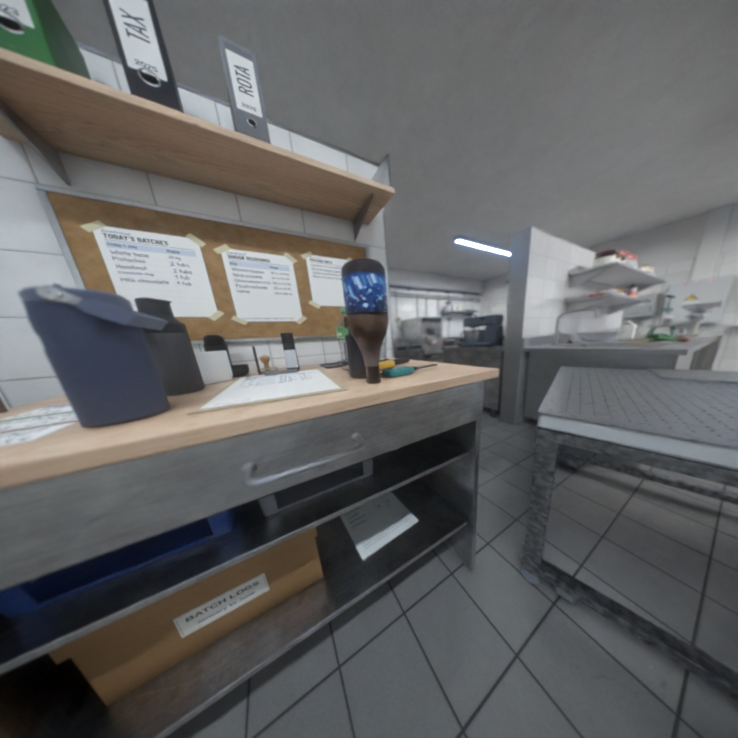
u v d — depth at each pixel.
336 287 0.791
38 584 0.291
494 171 1.686
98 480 0.203
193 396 0.373
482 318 1.898
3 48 0.316
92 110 0.384
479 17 0.861
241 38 0.883
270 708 0.437
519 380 1.609
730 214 2.385
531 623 0.542
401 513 0.674
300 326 0.754
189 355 0.402
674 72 1.086
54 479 0.189
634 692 0.432
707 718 0.399
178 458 0.230
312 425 0.299
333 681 0.467
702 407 0.479
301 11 0.820
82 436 0.217
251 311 0.673
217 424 0.234
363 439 0.347
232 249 0.622
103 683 0.330
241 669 0.368
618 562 0.671
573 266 1.708
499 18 0.866
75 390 0.225
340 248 0.774
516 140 1.423
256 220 0.649
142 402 0.259
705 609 0.551
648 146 1.529
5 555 0.183
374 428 0.354
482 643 0.512
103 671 0.327
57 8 0.781
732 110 1.300
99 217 0.493
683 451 0.363
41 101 0.366
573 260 1.690
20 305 0.470
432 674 0.469
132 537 0.223
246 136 0.458
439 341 3.809
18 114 0.384
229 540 0.349
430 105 1.178
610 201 2.177
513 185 1.860
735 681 0.392
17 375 0.485
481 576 0.653
